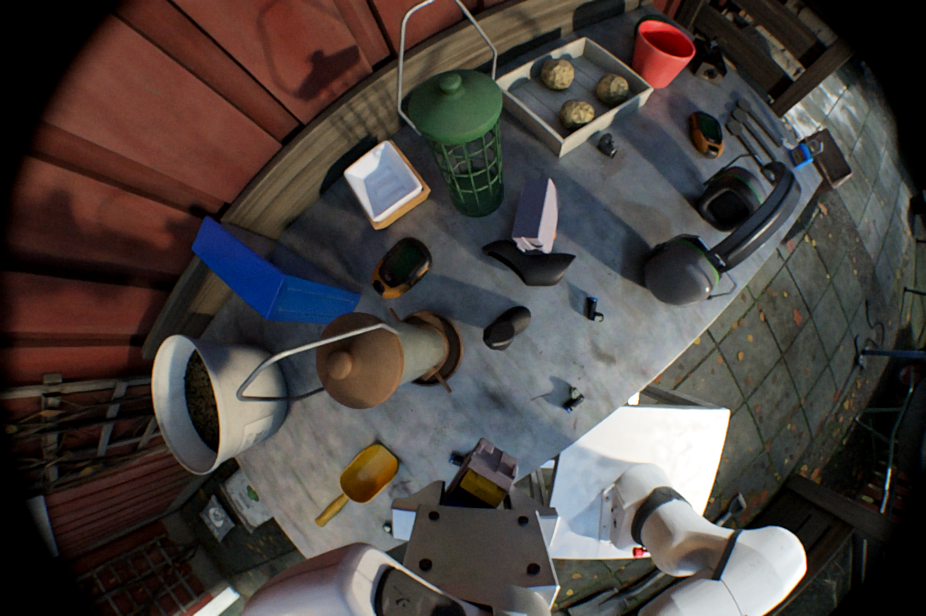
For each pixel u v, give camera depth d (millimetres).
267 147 326
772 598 146
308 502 449
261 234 429
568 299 402
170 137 203
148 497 910
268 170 344
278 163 342
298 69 257
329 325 219
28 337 148
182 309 400
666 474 519
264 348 468
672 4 420
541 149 413
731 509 1047
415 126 228
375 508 431
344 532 438
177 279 389
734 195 297
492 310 416
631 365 387
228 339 483
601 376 392
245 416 344
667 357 379
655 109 387
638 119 391
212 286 426
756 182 262
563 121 378
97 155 143
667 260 300
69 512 374
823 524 610
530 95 414
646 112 389
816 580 465
